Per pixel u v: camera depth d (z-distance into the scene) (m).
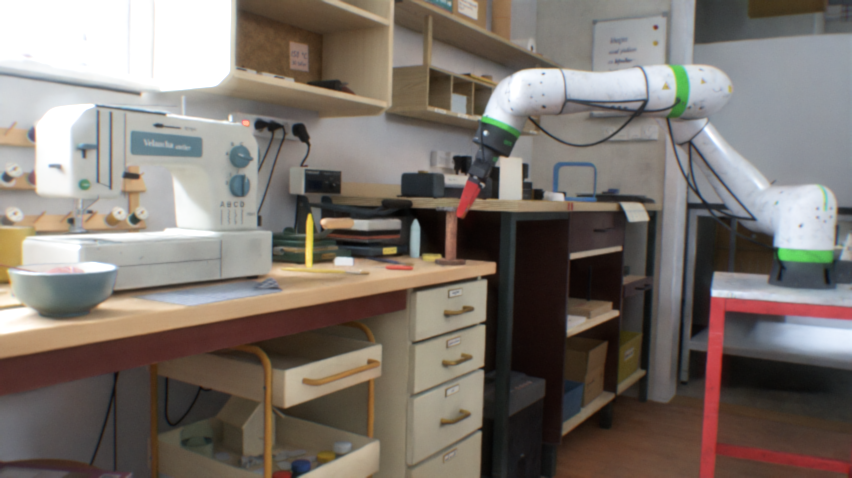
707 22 5.045
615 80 1.567
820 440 2.654
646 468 2.349
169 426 1.709
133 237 1.167
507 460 1.984
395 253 1.885
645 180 3.142
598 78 1.565
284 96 1.782
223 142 1.274
